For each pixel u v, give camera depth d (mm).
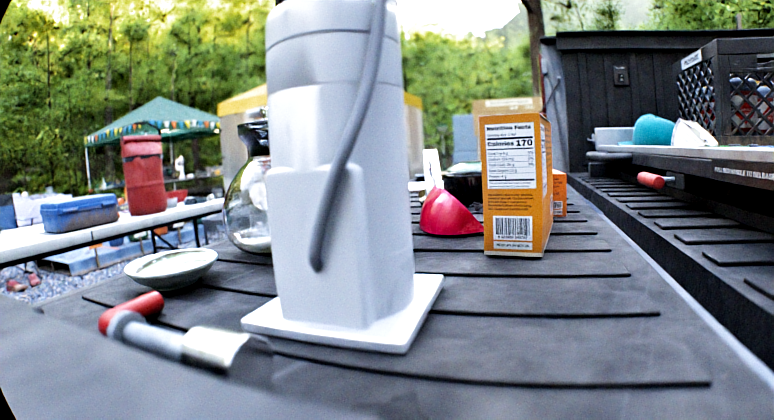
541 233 353
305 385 176
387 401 162
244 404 83
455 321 242
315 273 217
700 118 845
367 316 213
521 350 190
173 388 87
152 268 338
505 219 366
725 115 723
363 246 211
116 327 180
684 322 193
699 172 425
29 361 94
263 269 384
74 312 256
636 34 1223
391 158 224
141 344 174
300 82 203
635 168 1054
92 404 76
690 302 227
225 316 255
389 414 152
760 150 286
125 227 1383
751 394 123
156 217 1550
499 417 143
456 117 5394
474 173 816
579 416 135
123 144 1499
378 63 200
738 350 160
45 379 85
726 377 136
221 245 508
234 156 6398
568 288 278
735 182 333
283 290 226
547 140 436
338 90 203
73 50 12218
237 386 91
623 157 762
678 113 1004
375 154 215
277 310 243
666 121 903
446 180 735
